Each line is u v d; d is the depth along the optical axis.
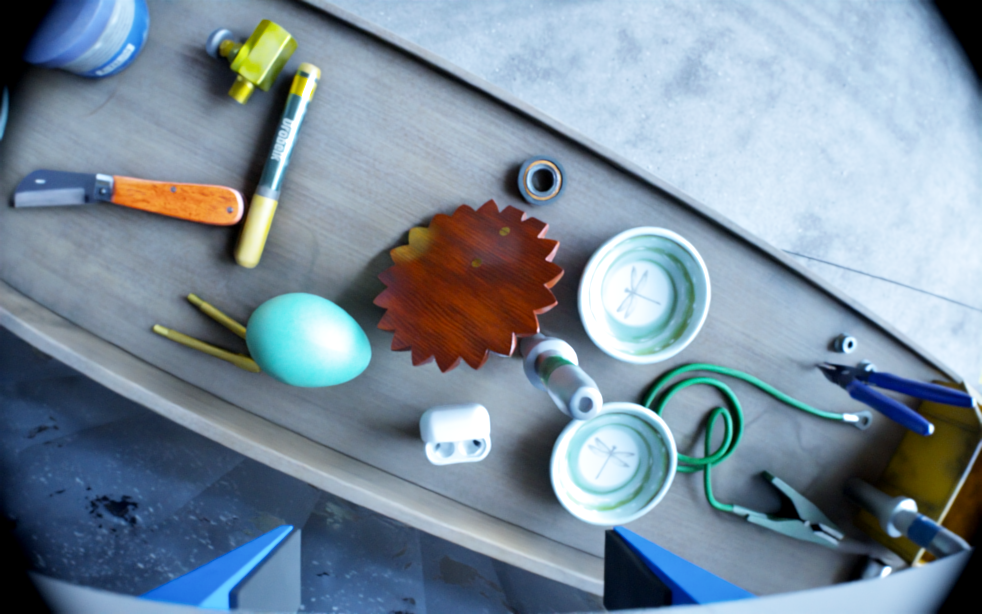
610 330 0.336
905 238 1.298
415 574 0.355
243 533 0.300
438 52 1.114
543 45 1.134
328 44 0.304
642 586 0.082
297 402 0.333
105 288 0.309
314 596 0.264
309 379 0.282
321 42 0.303
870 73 1.221
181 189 0.293
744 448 0.371
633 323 0.340
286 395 0.332
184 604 0.060
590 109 1.165
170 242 0.310
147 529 0.248
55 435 0.283
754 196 1.234
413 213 0.323
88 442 0.295
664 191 0.330
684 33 1.161
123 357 0.309
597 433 0.348
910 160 1.268
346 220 0.320
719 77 1.184
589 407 0.216
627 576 0.090
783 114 1.213
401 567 0.354
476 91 0.317
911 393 0.289
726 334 0.357
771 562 0.390
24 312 0.285
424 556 0.402
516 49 1.130
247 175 0.310
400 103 0.313
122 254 0.308
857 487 0.373
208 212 0.297
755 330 0.359
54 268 0.303
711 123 1.198
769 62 1.191
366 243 0.323
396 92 0.312
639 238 0.323
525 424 0.351
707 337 0.356
